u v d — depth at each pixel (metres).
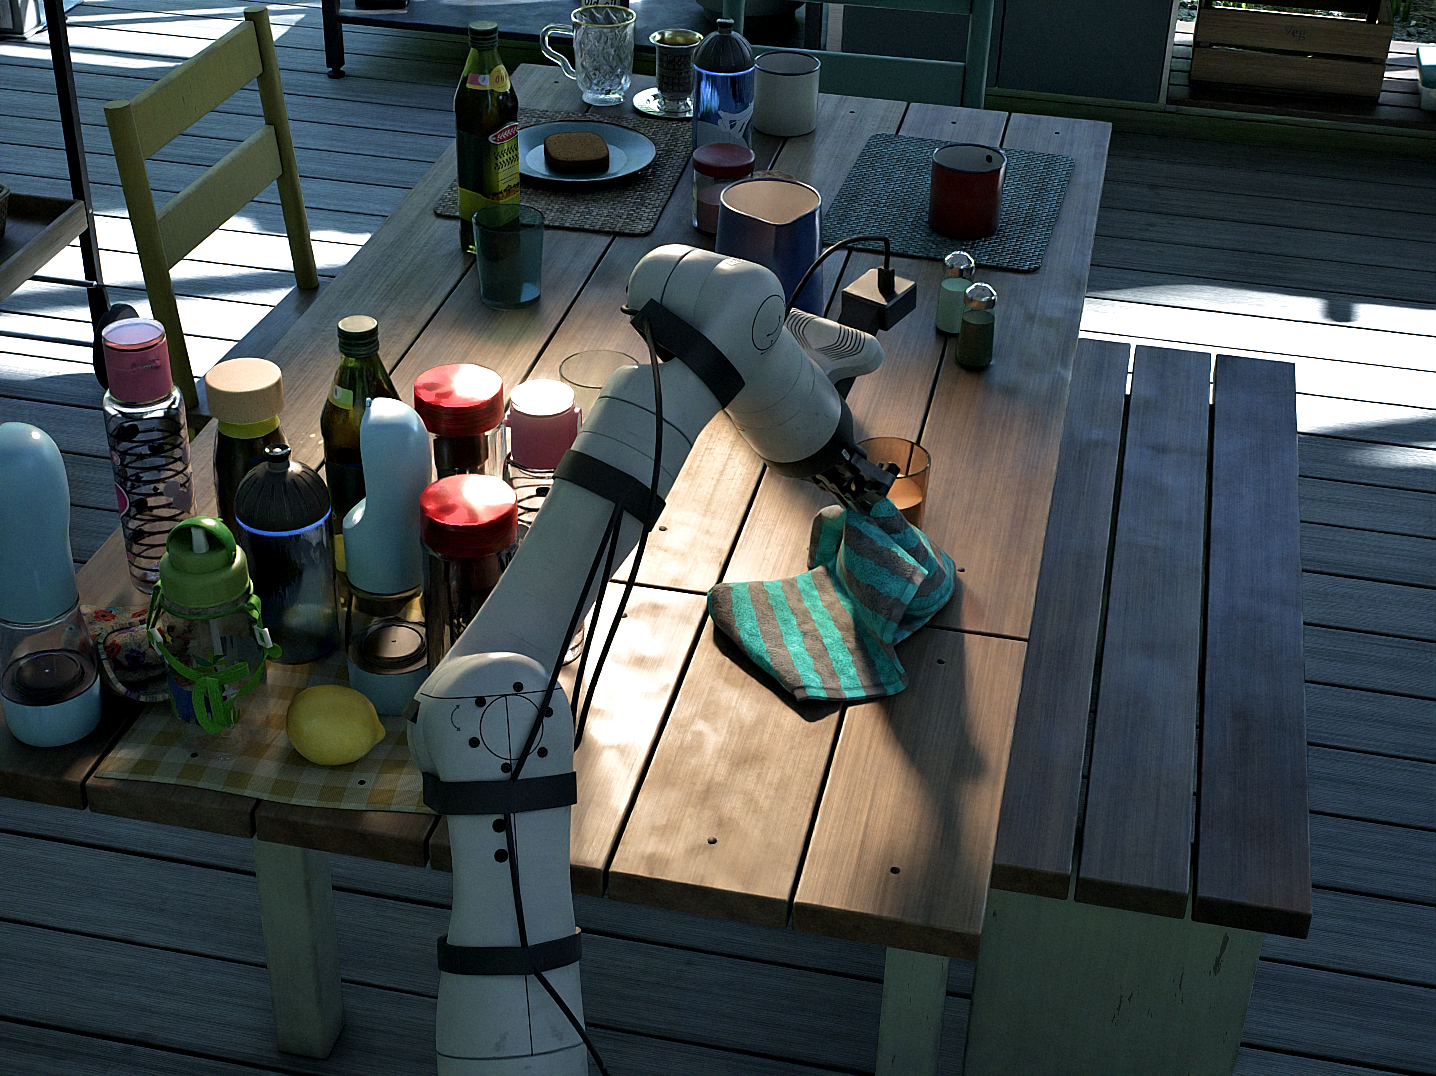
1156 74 4.446
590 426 1.346
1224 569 2.363
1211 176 4.499
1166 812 2.001
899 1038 2.104
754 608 1.720
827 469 1.543
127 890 2.535
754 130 2.674
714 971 2.443
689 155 2.591
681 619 1.749
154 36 5.084
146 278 2.528
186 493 1.719
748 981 2.430
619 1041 2.346
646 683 1.673
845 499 1.629
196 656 1.514
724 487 1.930
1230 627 2.266
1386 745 2.836
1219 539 2.416
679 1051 2.336
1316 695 2.928
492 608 1.350
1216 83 4.546
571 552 1.337
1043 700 2.147
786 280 1.986
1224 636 2.251
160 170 4.393
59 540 1.511
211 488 1.907
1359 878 2.607
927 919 1.450
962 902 1.466
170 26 5.146
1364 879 2.605
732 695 1.662
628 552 1.356
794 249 1.974
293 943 2.222
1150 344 3.824
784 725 1.631
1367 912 2.555
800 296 2.001
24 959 2.433
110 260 4.019
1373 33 4.415
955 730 1.631
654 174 2.536
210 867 2.584
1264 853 1.954
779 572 1.812
